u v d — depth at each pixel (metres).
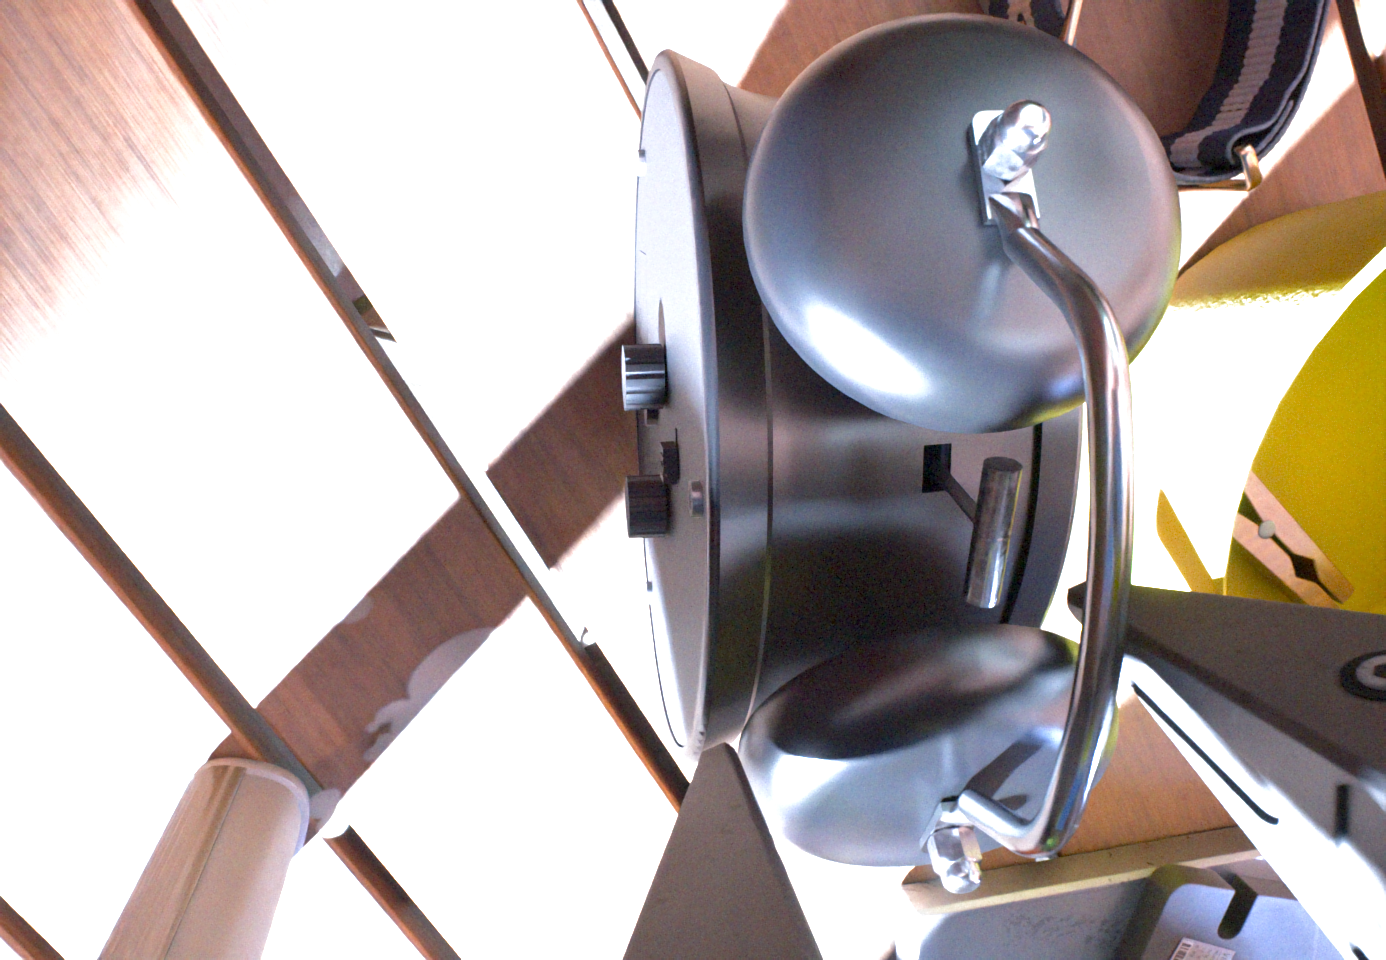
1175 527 0.210
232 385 0.224
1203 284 0.234
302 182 0.214
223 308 0.219
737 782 0.116
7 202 0.207
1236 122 0.223
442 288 0.225
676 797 0.278
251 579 0.237
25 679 0.235
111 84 0.204
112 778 0.245
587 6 0.872
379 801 0.257
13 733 0.238
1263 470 0.267
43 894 0.251
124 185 0.209
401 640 0.247
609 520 0.246
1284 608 0.104
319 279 0.221
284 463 0.230
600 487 0.244
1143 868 0.289
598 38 0.216
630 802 0.270
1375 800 0.080
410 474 0.235
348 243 0.219
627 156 0.223
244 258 0.217
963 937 0.283
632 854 0.274
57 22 0.199
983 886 0.286
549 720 0.259
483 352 0.230
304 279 0.220
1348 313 0.258
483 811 0.263
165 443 0.225
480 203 0.221
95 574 0.231
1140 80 0.237
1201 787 0.299
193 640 0.251
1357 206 0.211
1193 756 0.109
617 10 0.218
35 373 0.217
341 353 0.225
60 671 0.235
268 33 0.205
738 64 0.221
